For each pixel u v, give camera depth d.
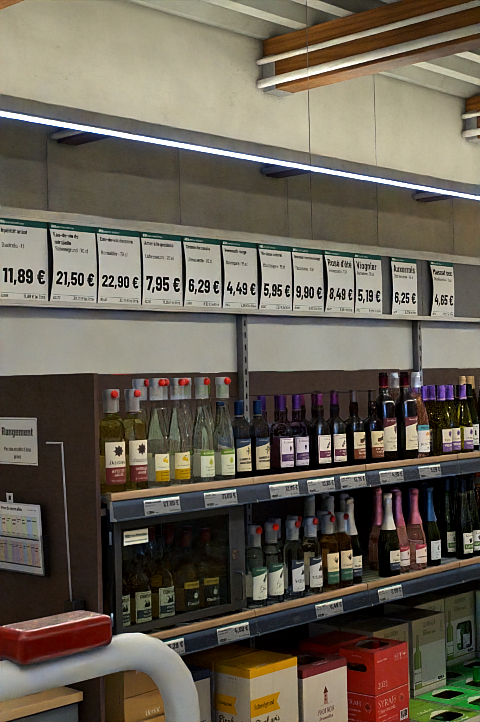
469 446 5.034
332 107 7.281
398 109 7.791
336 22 6.453
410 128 7.885
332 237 10.316
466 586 5.727
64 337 4.201
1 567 3.805
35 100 5.625
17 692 1.156
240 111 6.671
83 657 1.217
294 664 4.136
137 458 3.668
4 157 7.811
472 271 6.073
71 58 5.792
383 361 5.584
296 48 6.651
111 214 8.474
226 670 4.043
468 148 8.401
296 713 4.136
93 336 4.299
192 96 6.395
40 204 8.015
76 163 8.254
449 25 5.954
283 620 4.051
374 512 4.813
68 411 3.590
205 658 4.149
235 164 9.439
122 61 6.034
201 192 9.149
